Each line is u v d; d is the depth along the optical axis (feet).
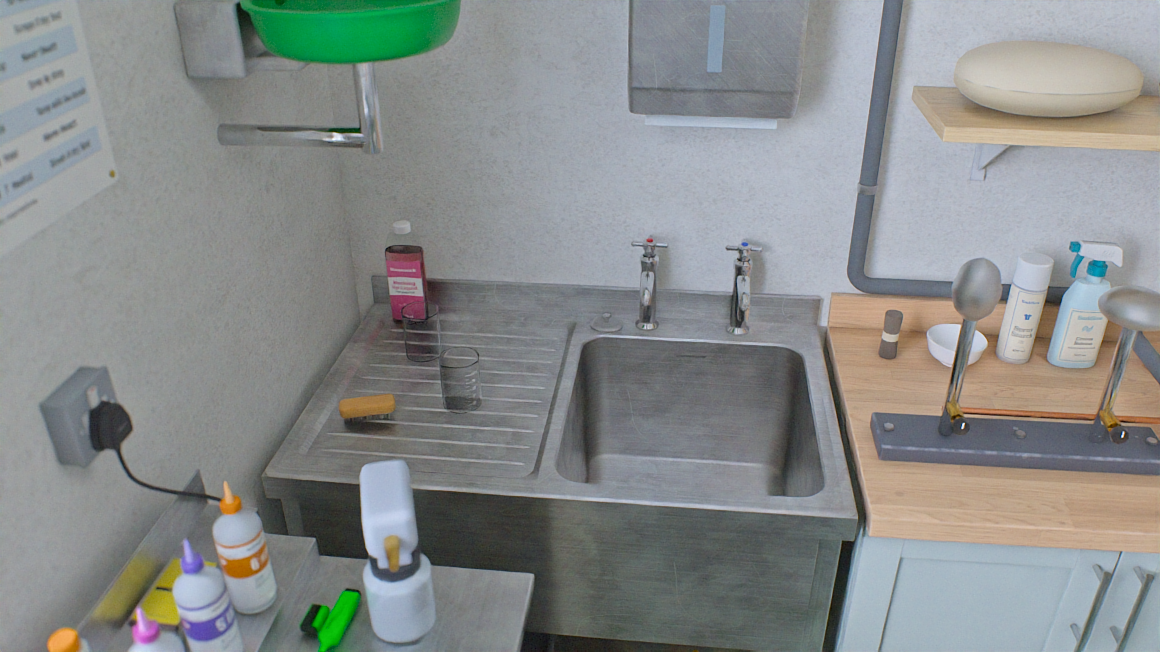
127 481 3.811
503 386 5.551
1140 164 5.406
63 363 3.363
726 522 4.573
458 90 5.697
